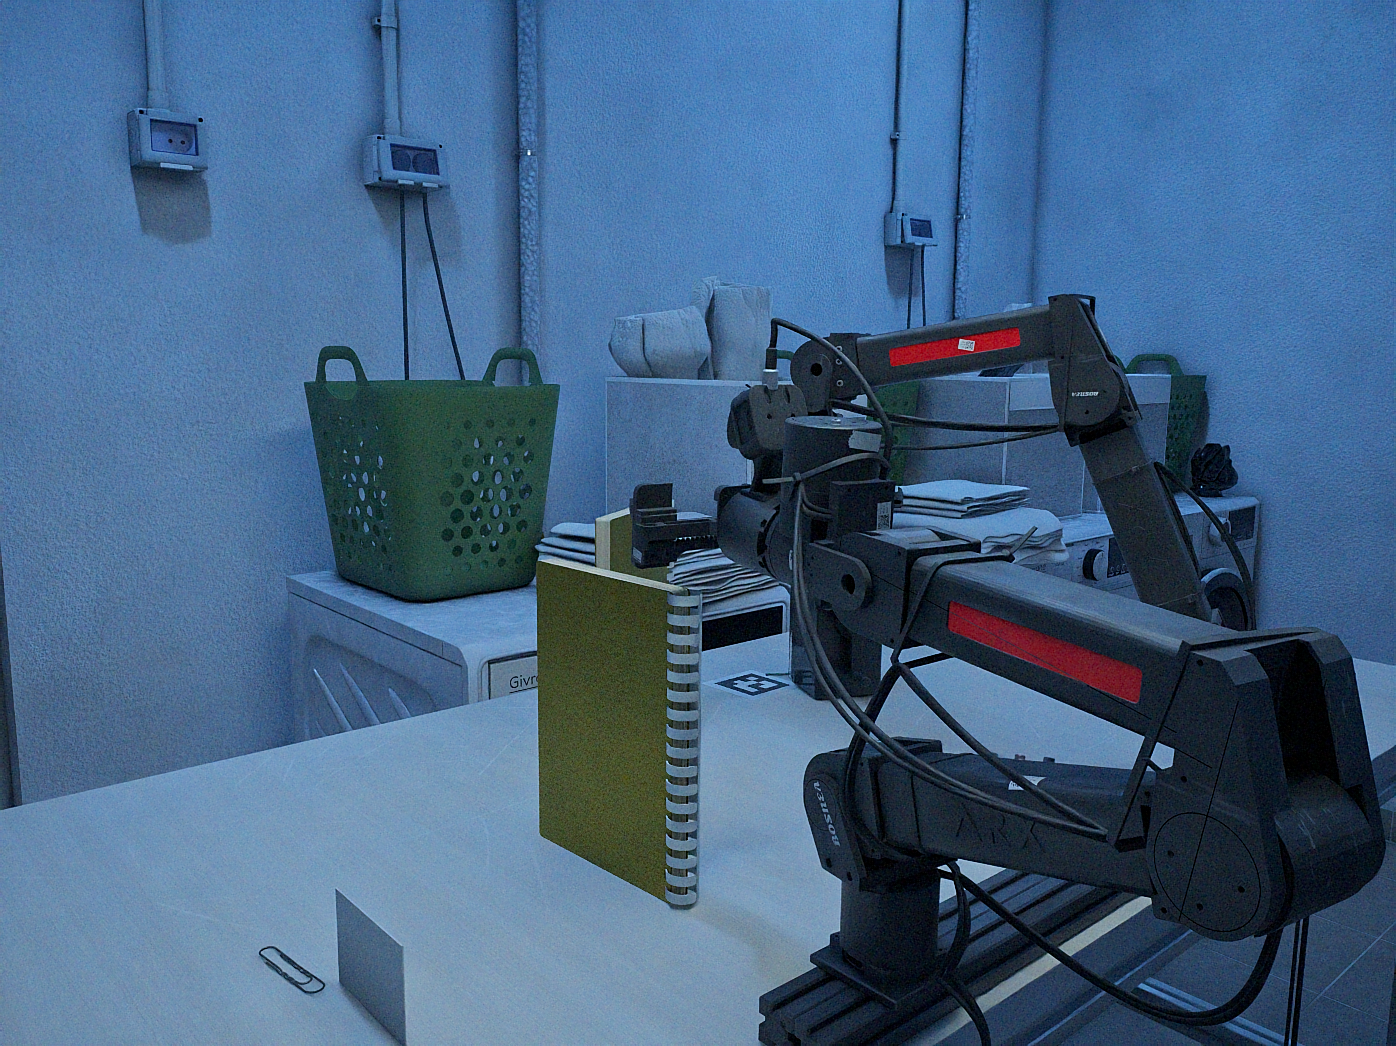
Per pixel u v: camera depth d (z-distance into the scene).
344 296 2.015
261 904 0.837
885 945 0.672
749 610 1.733
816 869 0.902
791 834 0.967
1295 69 2.847
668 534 0.773
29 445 1.714
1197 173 3.056
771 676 1.434
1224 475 2.950
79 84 1.701
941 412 2.483
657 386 2.016
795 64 2.685
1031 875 0.830
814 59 2.725
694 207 2.530
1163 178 3.127
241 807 1.013
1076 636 0.526
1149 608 0.536
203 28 1.807
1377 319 2.759
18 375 1.693
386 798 1.036
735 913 0.830
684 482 1.991
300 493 2.004
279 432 1.966
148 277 1.797
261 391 1.937
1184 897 0.467
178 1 1.778
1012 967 0.749
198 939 0.787
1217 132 3.006
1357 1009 2.109
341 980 0.733
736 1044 0.674
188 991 0.724
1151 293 3.183
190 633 1.906
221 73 1.833
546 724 0.936
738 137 2.593
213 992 0.723
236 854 0.919
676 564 1.650
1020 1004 0.738
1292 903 0.442
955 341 1.033
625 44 2.353
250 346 1.916
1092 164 3.281
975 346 1.025
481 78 2.143
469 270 2.174
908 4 2.881
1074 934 0.805
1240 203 2.978
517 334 2.263
